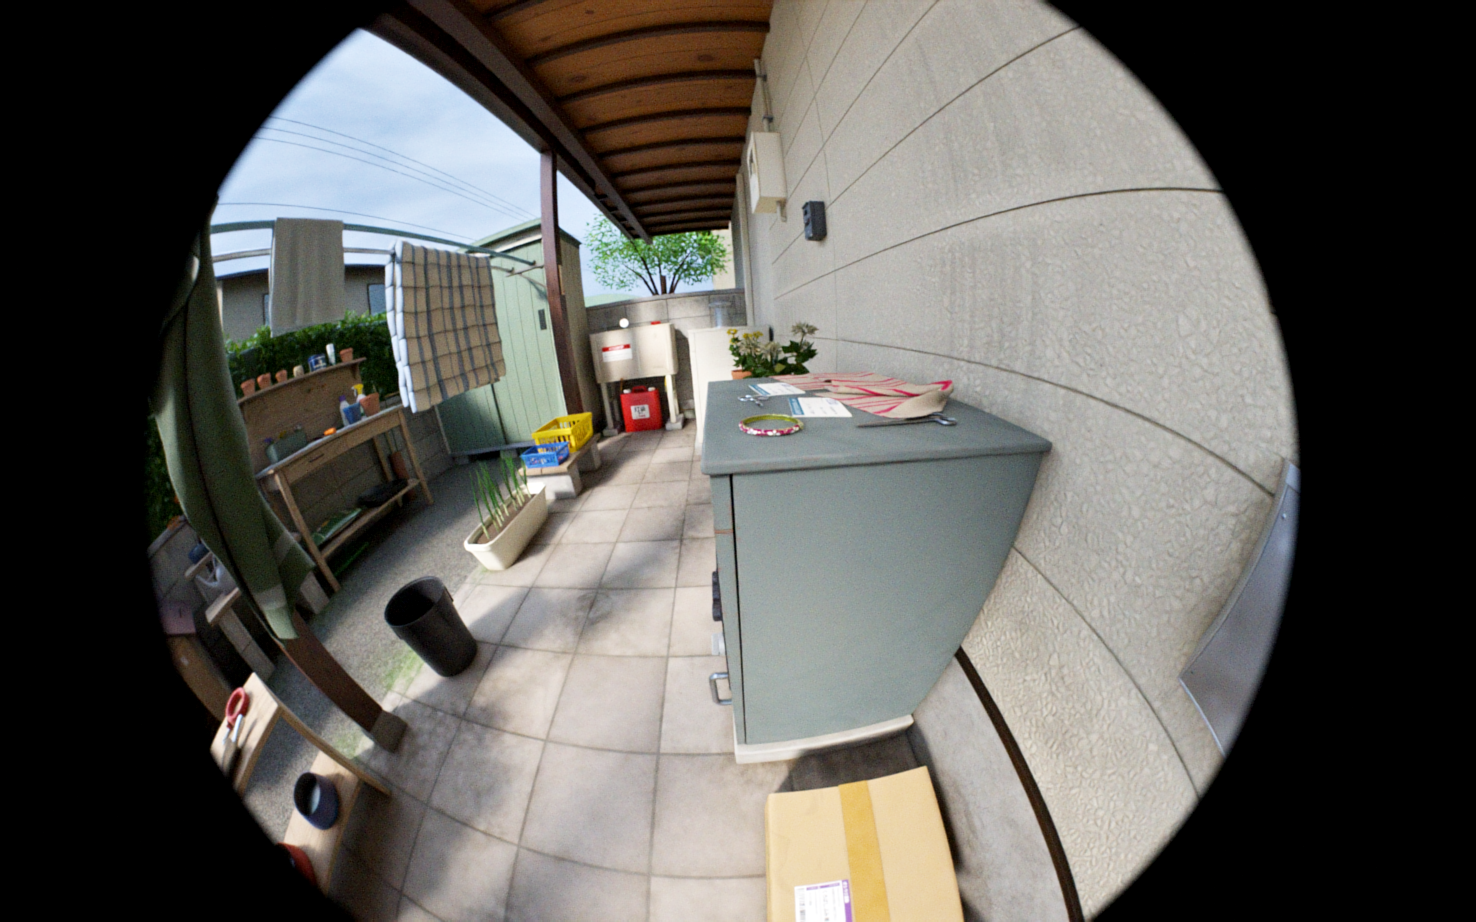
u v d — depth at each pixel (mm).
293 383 848
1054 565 263
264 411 644
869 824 298
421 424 2197
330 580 916
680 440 2644
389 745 416
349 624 790
